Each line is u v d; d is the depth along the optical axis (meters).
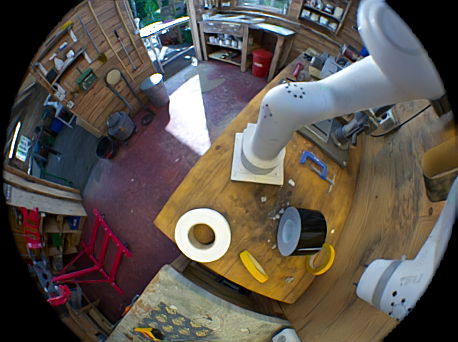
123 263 0.992
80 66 0.374
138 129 1.487
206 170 0.424
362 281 0.078
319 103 0.158
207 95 1.625
